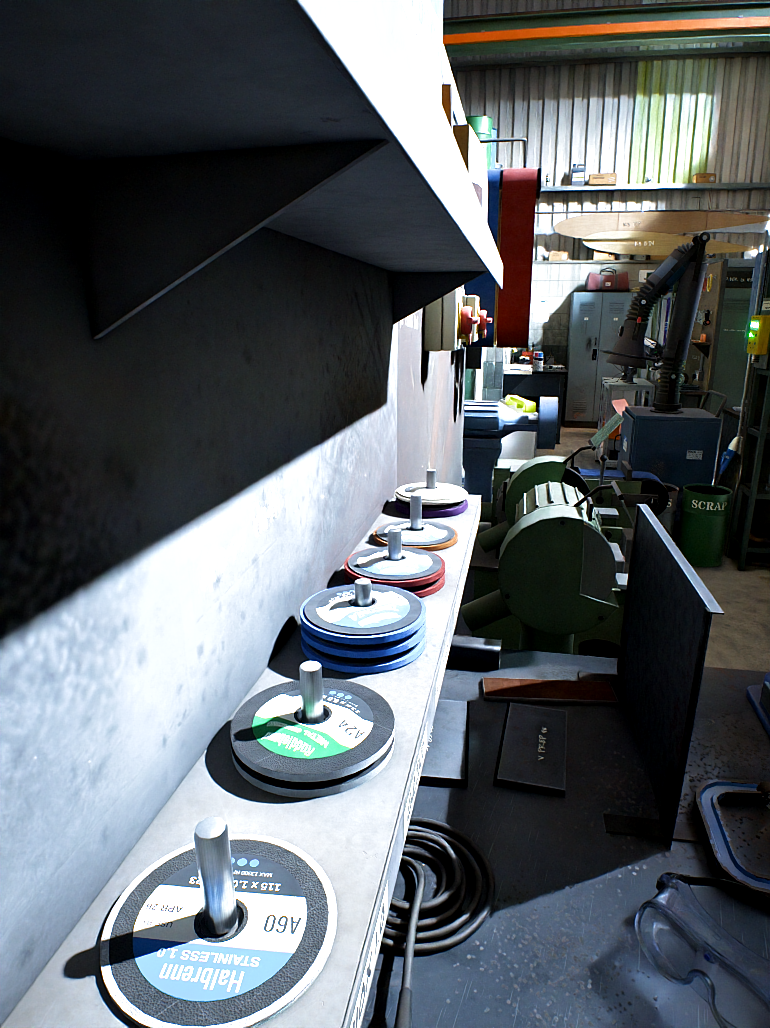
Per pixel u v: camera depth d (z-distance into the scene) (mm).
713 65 8109
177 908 319
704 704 999
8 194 247
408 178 327
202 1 140
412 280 983
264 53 170
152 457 363
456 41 7819
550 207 9006
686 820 763
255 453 508
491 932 623
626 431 4520
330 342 688
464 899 656
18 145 250
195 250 283
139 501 353
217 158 270
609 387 6044
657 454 4312
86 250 293
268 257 509
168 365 374
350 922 316
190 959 293
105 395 318
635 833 740
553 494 1384
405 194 369
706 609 640
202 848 292
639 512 997
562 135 8680
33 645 278
